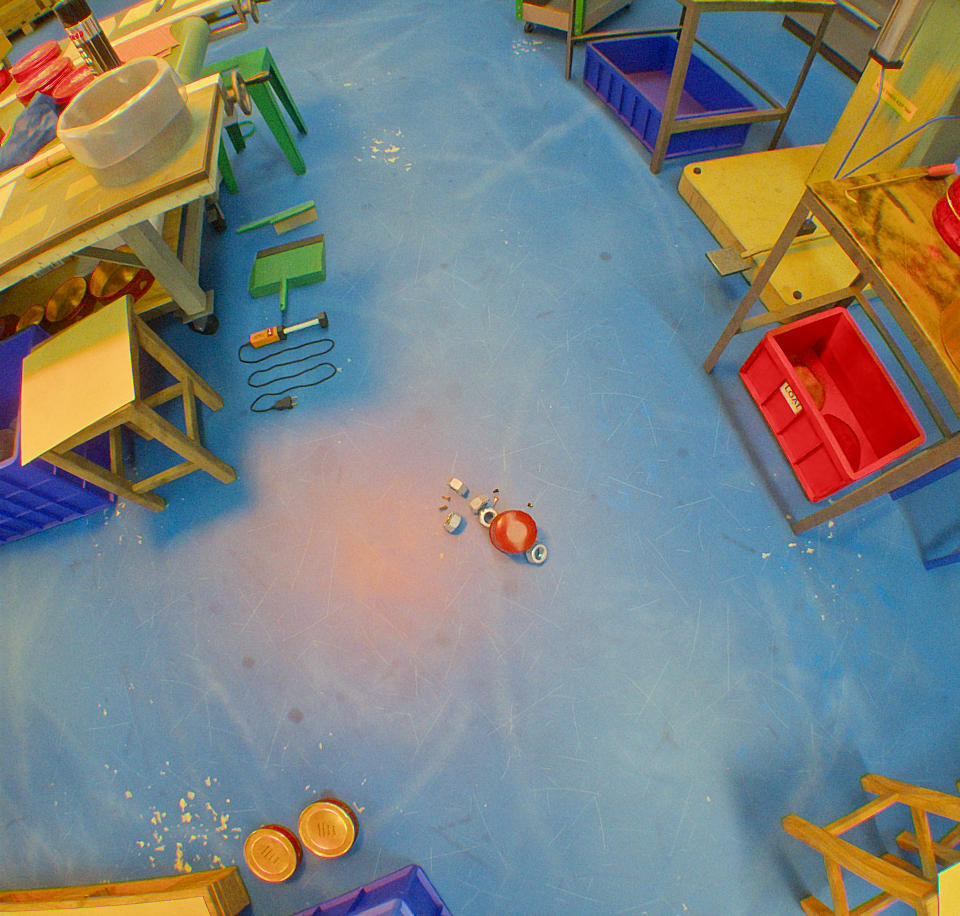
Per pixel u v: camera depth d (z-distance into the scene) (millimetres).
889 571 1121
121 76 636
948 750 943
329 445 1320
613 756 1032
